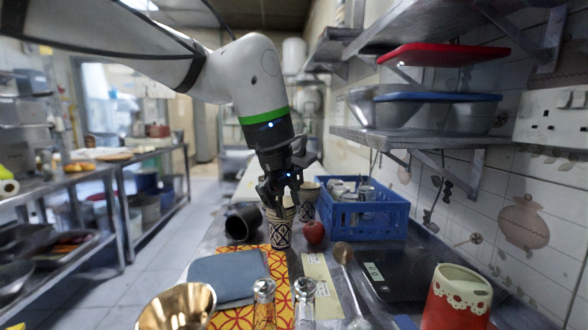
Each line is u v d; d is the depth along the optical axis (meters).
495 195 0.466
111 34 0.319
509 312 0.405
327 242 0.660
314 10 2.527
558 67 0.363
